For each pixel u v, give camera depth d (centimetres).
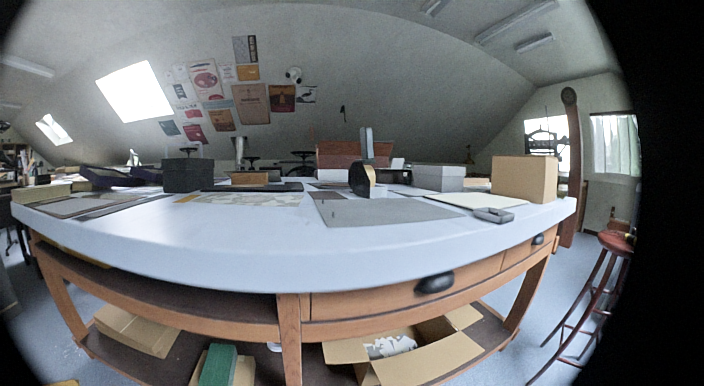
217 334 27.6
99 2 59.5
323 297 27.5
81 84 152.1
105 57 138.0
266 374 49.1
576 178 79.6
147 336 45.8
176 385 34.0
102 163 342.9
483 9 89.7
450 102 246.7
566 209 26.1
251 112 270.0
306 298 27.7
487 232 22.5
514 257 30.9
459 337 38.9
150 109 262.4
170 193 58.8
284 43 183.1
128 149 313.4
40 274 46.9
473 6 92.9
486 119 266.9
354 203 45.2
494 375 29.3
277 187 70.1
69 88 145.1
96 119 222.5
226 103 252.7
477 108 247.8
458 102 244.0
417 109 267.7
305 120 293.8
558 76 104.0
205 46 172.9
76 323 30.4
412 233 24.7
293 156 376.7
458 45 160.9
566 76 89.3
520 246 30.8
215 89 227.8
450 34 150.3
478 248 22.6
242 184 82.4
